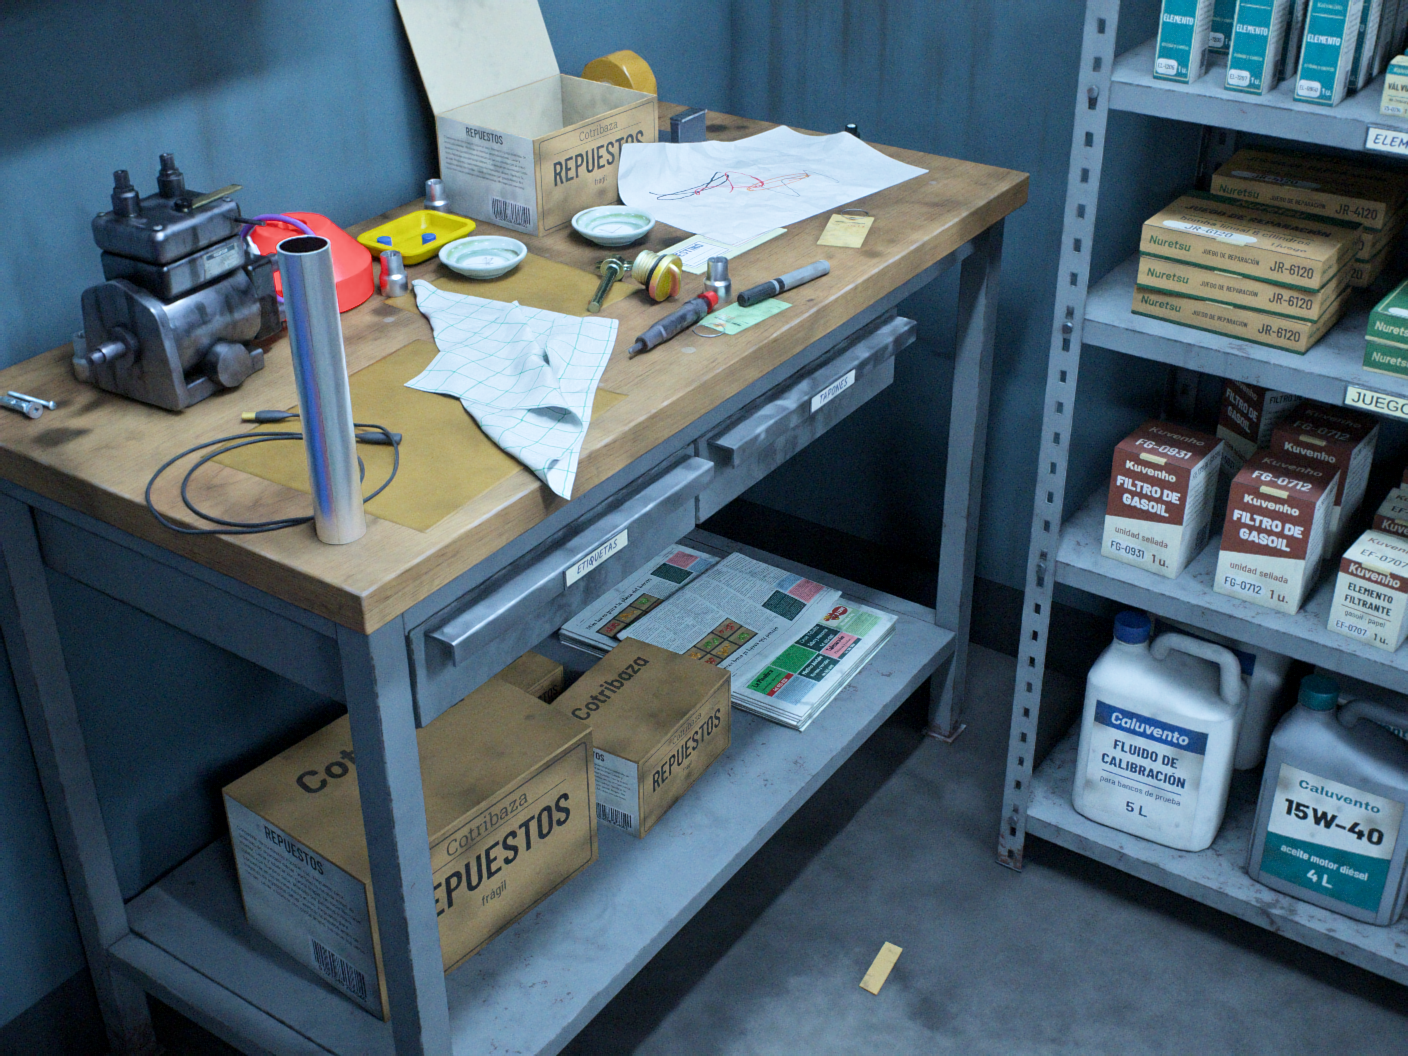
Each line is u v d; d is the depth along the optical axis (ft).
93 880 6.202
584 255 6.325
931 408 8.702
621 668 7.202
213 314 5.232
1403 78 5.377
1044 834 7.459
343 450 4.402
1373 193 6.383
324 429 4.352
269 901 6.235
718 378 5.466
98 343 5.229
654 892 6.581
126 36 5.549
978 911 7.410
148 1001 6.933
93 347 5.251
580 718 6.900
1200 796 7.074
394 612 4.437
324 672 4.935
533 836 6.353
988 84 7.759
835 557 9.507
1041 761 8.309
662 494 5.338
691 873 6.673
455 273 6.178
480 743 6.336
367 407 5.235
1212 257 6.021
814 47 8.201
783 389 5.985
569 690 7.067
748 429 5.720
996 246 7.185
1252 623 6.414
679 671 7.179
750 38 8.388
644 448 5.218
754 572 8.282
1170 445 6.595
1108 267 7.800
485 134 6.448
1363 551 6.229
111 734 6.355
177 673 6.547
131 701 6.391
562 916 6.471
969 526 7.842
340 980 6.111
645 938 6.366
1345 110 5.505
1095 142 5.949
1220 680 6.970
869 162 7.214
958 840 7.813
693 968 7.129
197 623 5.228
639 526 5.247
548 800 6.354
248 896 6.339
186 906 6.534
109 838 6.497
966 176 7.065
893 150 7.369
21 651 5.685
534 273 6.173
